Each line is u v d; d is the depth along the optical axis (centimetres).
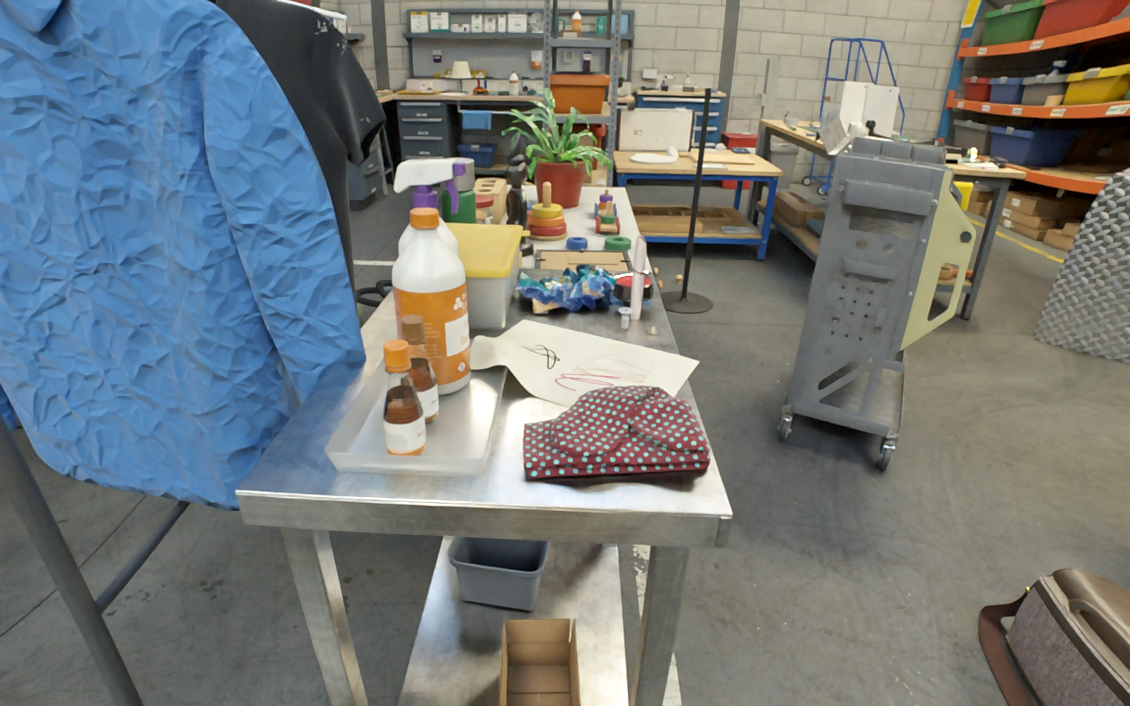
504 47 633.8
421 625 128.1
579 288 109.8
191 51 67.5
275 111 71.3
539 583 136.9
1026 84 520.3
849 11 602.5
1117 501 195.3
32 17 64.9
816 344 211.9
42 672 136.4
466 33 609.9
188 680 133.3
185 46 66.7
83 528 176.2
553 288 110.0
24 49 67.3
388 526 61.1
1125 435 230.6
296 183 75.1
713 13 613.3
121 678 82.0
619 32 348.5
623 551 175.3
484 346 84.7
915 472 208.9
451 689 114.7
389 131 681.7
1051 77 494.3
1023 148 519.7
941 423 237.5
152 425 89.8
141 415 89.4
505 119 670.2
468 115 597.8
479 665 119.7
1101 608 124.3
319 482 61.6
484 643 124.4
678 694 134.9
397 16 628.9
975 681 135.7
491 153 645.4
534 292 106.9
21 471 65.8
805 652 144.3
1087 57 610.2
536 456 63.5
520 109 664.9
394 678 137.6
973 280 325.4
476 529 60.7
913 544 176.9
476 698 113.1
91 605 76.1
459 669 118.8
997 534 179.3
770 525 185.6
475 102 599.0
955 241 177.4
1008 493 197.1
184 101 68.6
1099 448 221.8
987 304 358.0
